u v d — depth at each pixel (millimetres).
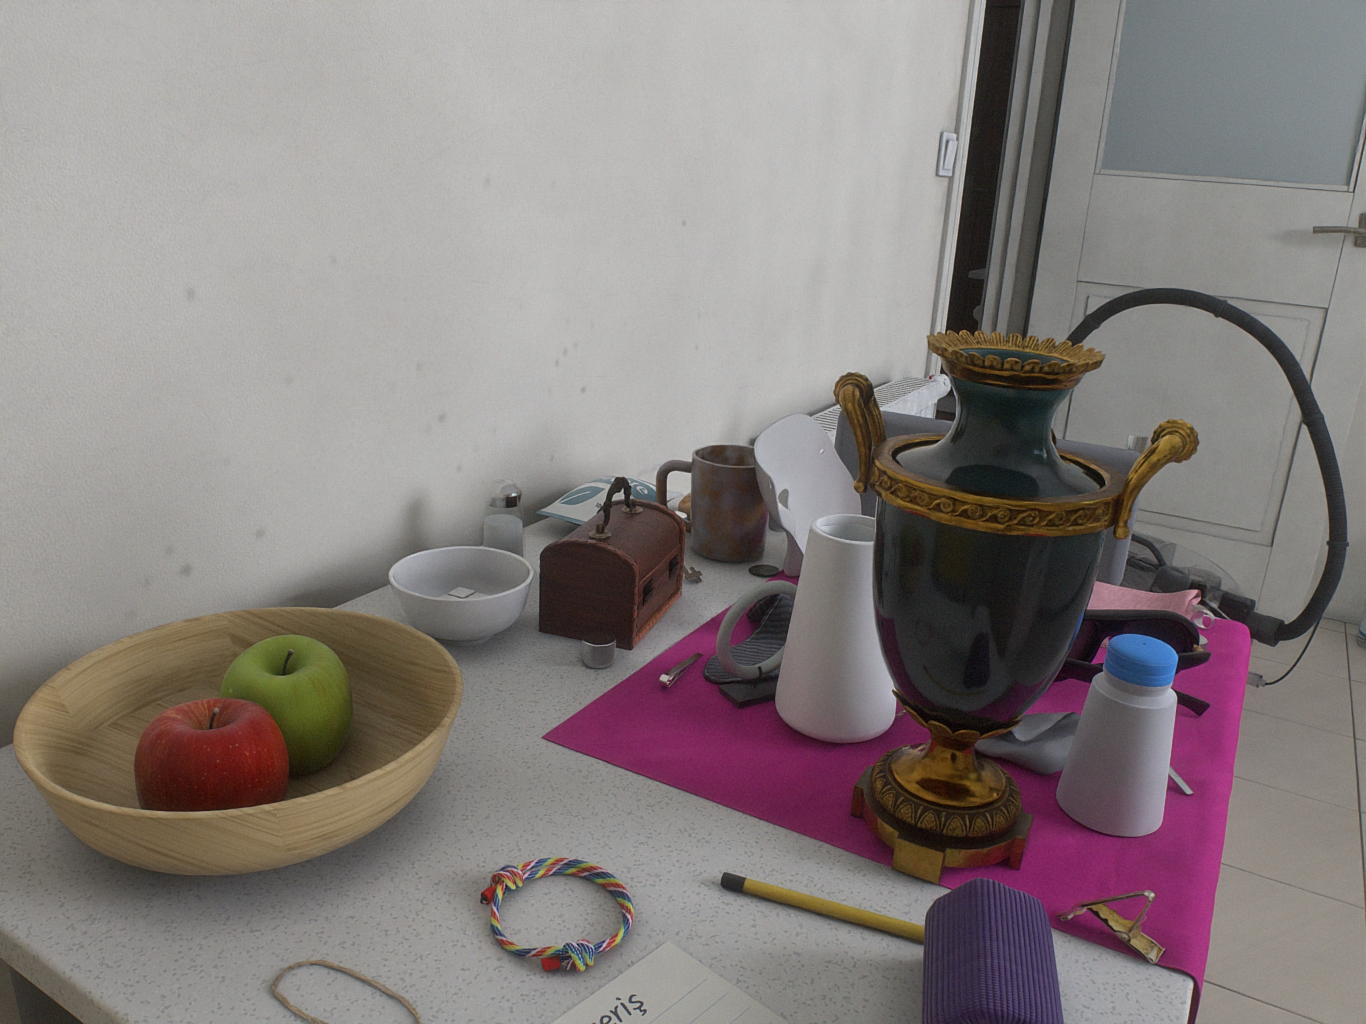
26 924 484
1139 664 576
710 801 615
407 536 935
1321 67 2441
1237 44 2513
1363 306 2511
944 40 1900
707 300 1325
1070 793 613
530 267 1007
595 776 634
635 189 1134
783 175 1439
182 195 678
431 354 914
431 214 878
